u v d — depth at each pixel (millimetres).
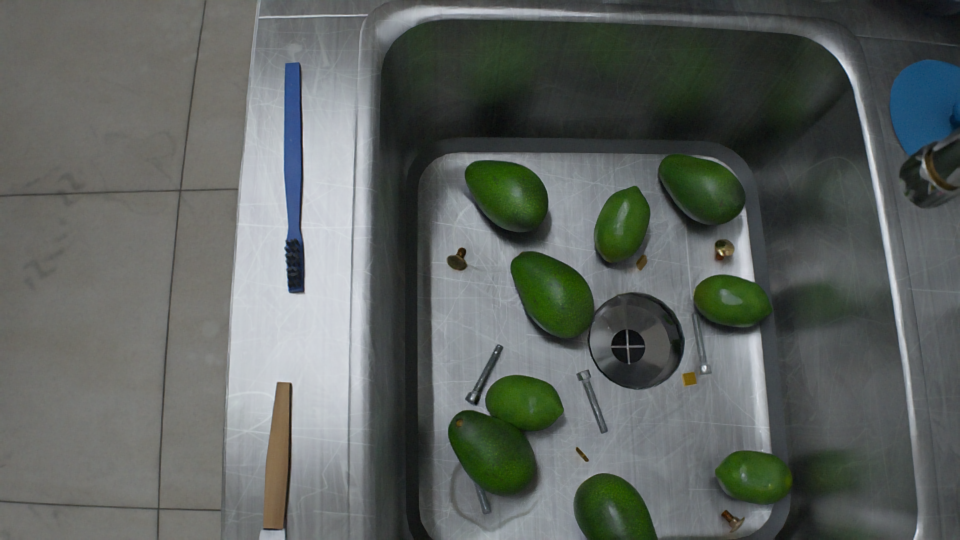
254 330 446
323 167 477
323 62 497
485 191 636
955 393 464
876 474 494
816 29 530
